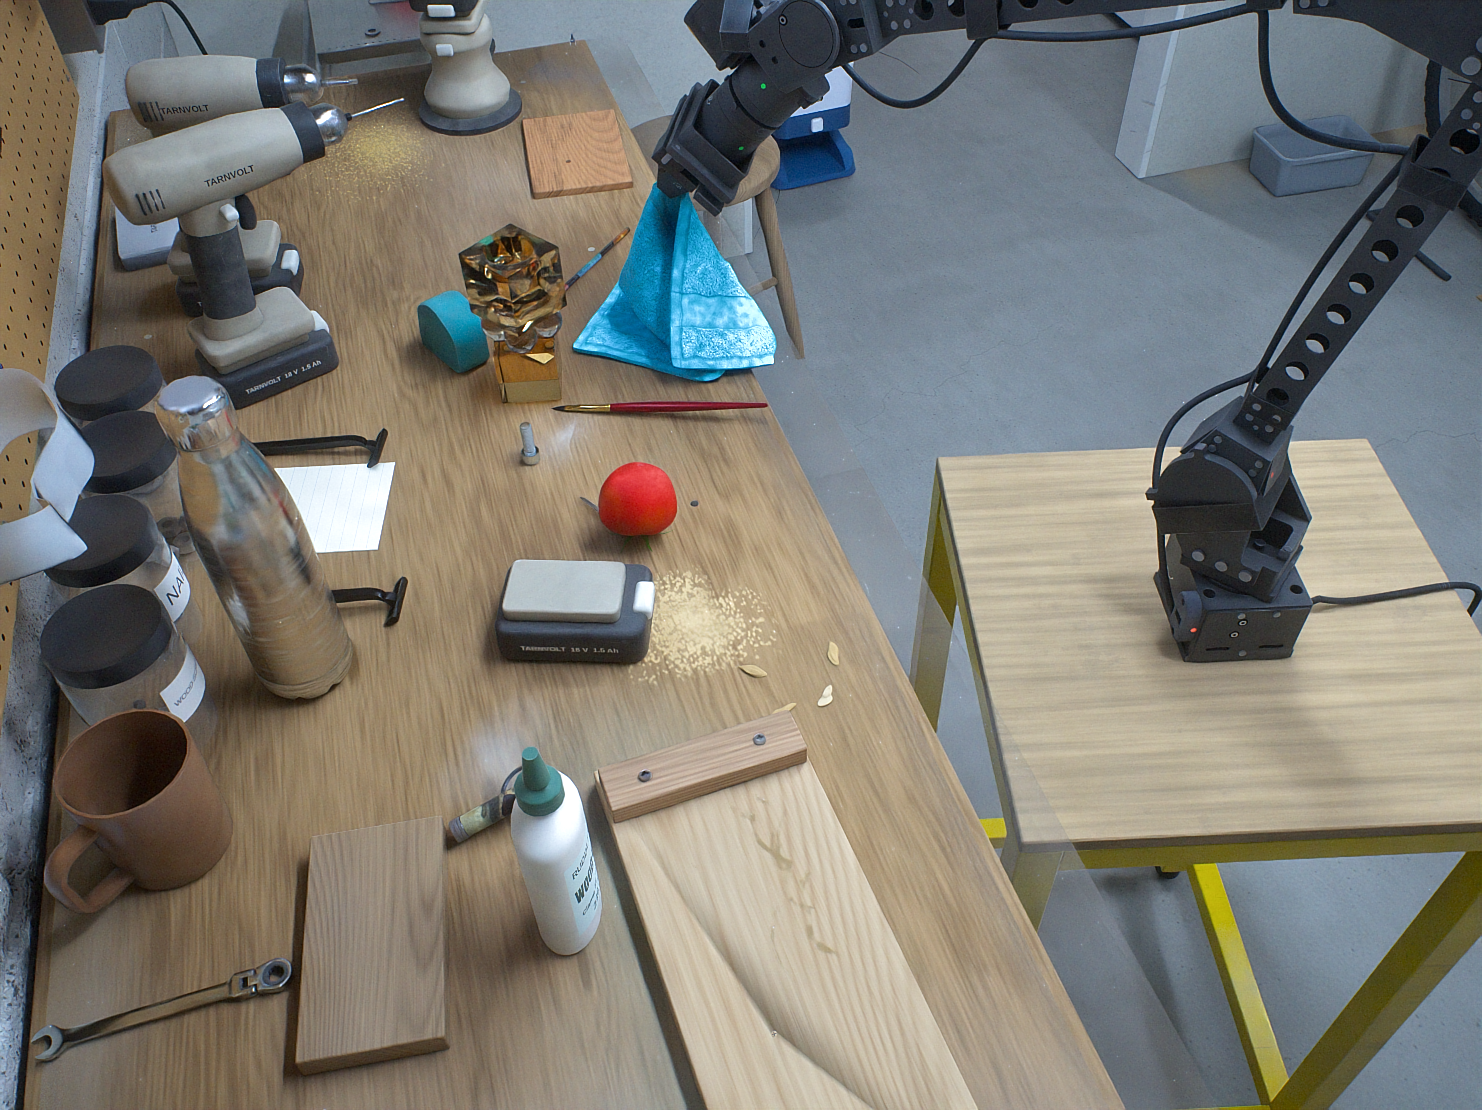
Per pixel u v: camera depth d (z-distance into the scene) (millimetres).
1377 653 1037
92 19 1355
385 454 1095
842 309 2747
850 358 2627
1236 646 1020
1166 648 1046
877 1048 709
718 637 943
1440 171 766
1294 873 1790
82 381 993
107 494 900
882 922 762
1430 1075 1592
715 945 754
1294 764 965
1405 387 2524
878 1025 719
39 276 1065
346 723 896
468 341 1146
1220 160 3128
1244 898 1765
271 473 789
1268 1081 1455
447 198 1385
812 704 899
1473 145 746
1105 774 962
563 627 907
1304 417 2467
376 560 1007
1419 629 1054
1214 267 2826
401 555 1010
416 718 898
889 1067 702
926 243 2918
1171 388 2537
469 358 1158
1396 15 679
